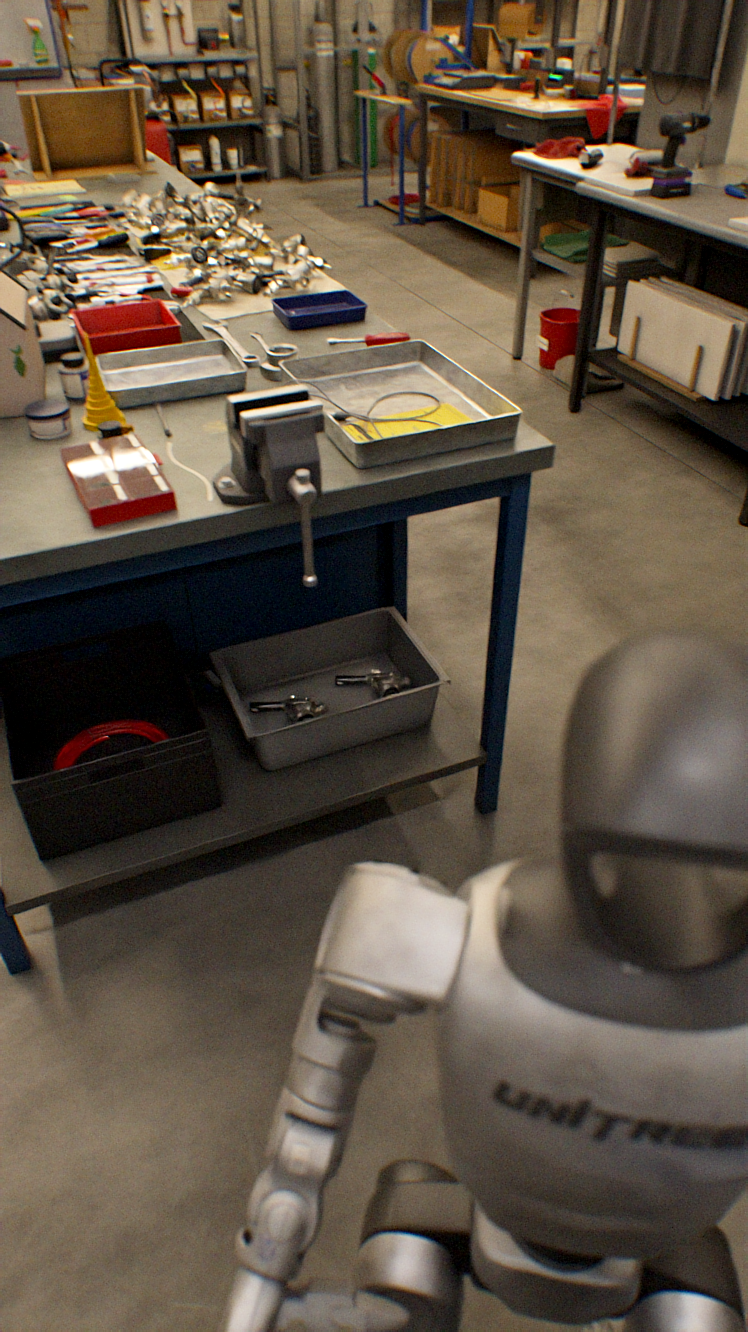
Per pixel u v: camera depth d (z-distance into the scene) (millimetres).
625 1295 676
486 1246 693
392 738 1968
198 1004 1686
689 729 349
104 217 2865
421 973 496
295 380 1587
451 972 493
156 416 1599
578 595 2756
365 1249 759
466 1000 484
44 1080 1575
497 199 5799
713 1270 725
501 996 477
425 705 1949
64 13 6550
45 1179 1446
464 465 1434
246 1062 1595
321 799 1827
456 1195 762
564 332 4152
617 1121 473
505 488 1532
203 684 2125
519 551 1622
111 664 1976
